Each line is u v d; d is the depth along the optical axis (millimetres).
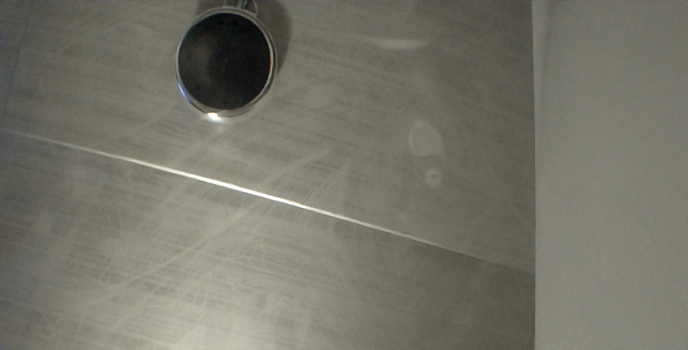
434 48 328
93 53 296
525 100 338
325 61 318
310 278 383
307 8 315
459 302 401
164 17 301
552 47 75
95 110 298
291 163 318
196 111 292
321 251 384
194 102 288
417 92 327
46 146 349
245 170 314
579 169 54
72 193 354
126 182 360
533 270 344
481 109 334
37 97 291
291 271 381
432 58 328
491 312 405
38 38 289
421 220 331
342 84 320
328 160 321
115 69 298
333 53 318
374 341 392
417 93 327
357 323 390
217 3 306
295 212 380
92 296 360
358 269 388
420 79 327
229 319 376
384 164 326
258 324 379
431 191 331
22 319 352
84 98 296
